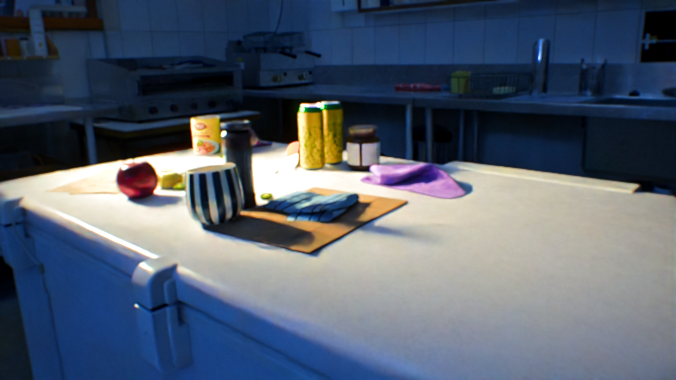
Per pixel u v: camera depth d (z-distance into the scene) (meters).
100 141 3.479
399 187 1.051
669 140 2.175
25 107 2.867
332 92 3.360
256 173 1.215
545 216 0.855
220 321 0.656
